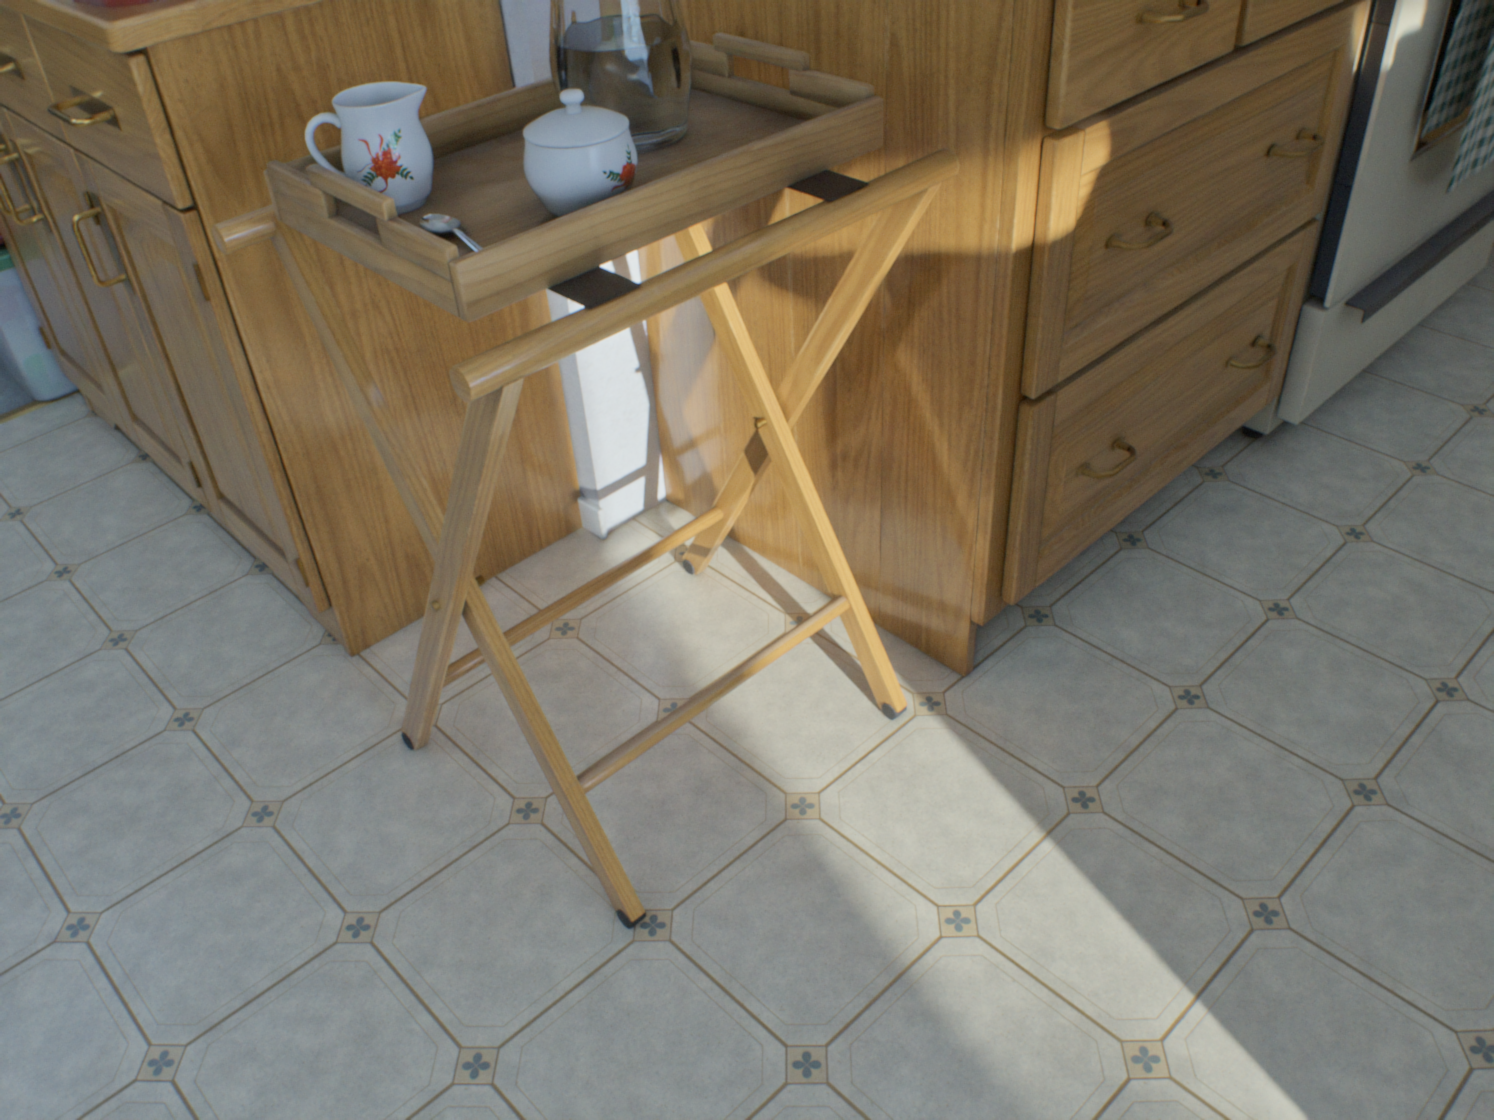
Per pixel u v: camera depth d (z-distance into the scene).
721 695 1.374
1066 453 1.427
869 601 1.655
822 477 1.603
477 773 1.498
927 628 1.589
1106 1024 1.191
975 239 1.231
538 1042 1.211
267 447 1.460
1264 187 1.500
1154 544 1.774
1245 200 1.478
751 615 1.701
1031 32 1.077
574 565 1.811
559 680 1.620
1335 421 2.000
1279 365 1.784
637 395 1.790
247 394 1.413
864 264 1.226
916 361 1.375
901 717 1.533
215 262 1.323
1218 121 1.356
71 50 1.295
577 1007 1.240
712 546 1.699
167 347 1.567
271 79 1.274
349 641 1.662
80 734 1.588
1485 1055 1.138
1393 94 1.593
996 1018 1.204
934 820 1.403
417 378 1.561
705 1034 1.208
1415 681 1.528
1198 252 1.458
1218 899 1.296
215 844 1.431
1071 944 1.264
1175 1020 1.190
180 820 1.463
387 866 1.393
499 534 1.771
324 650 1.693
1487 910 1.262
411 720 1.476
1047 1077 1.152
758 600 1.725
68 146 1.483
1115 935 1.269
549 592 1.765
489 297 0.906
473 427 0.947
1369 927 1.256
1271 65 1.375
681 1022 1.220
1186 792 1.412
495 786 1.480
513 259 0.907
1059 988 1.225
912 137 1.229
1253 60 1.341
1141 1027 1.186
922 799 1.428
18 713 1.626
